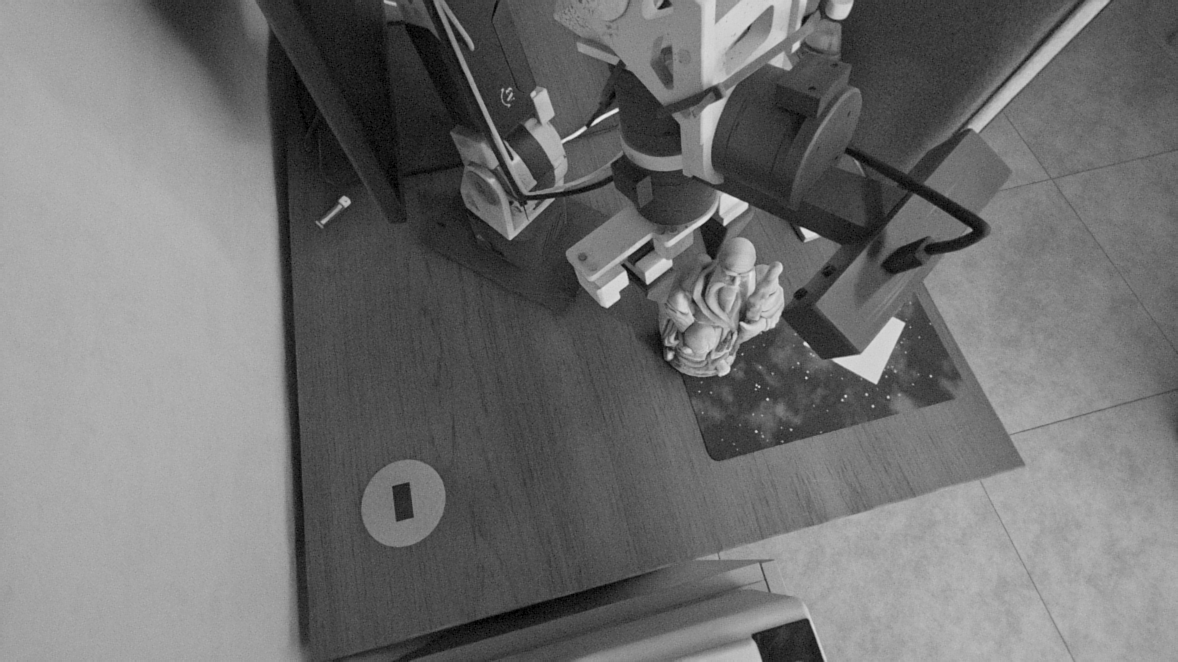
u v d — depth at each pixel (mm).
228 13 641
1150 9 1778
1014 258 1428
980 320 1361
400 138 650
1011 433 1252
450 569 478
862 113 929
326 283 590
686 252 599
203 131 523
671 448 516
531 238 531
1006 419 1264
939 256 239
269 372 540
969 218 199
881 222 240
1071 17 601
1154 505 1187
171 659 338
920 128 813
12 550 260
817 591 1131
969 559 1150
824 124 229
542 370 548
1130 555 1149
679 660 408
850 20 931
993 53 684
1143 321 1354
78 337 325
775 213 280
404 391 542
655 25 215
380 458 516
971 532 1171
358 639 458
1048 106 1626
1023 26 646
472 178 471
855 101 244
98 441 322
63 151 347
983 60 698
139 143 424
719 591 594
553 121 674
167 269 422
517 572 476
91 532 304
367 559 482
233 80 613
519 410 532
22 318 293
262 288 566
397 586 473
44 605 269
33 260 308
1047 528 1172
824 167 261
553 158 467
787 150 238
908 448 513
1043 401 1279
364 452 519
